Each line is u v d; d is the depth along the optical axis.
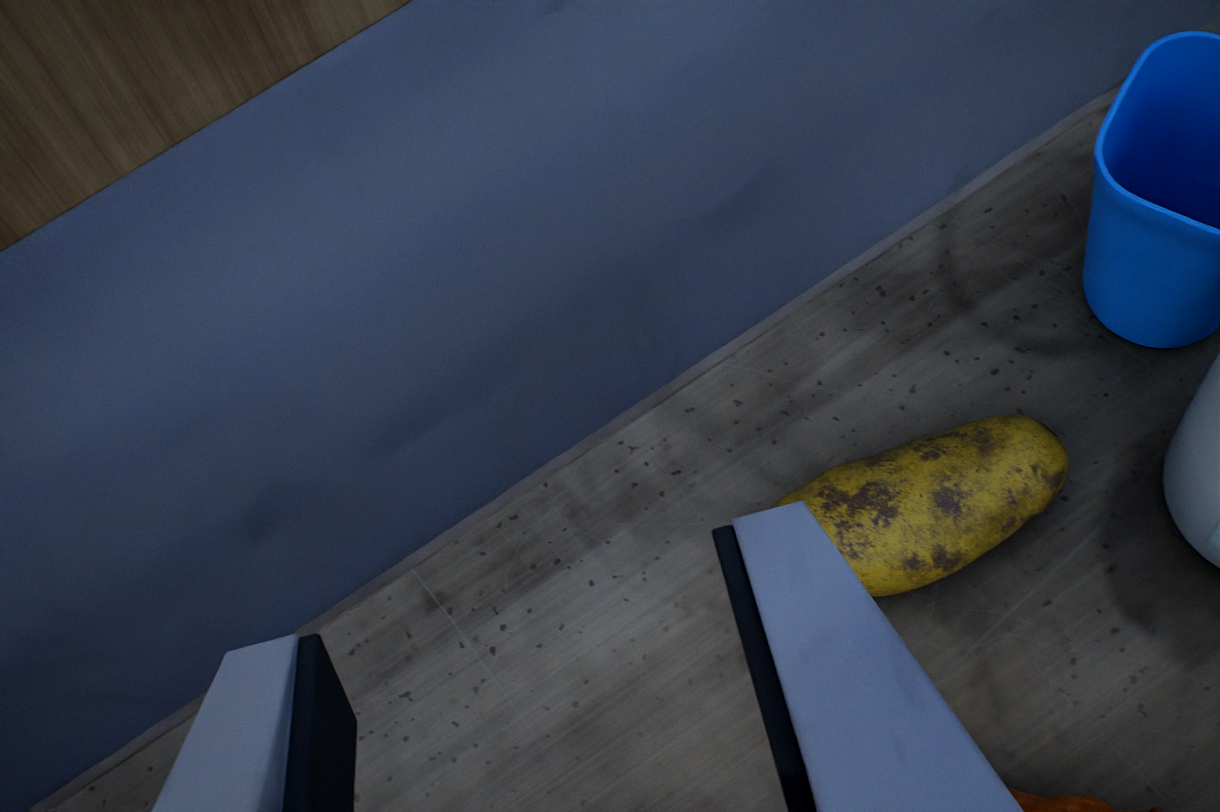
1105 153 0.515
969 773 0.109
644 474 0.579
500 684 0.555
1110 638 0.542
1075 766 0.527
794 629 0.130
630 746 0.543
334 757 0.144
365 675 0.561
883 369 0.585
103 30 0.376
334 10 0.415
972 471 0.529
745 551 0.143
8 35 0.361
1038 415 0.573
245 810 0.127
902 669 0.121
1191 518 0.534
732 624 0.555
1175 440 0.541
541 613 0.563
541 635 0.560
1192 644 0.538
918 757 0.111
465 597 0.568
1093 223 0.532
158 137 0.414
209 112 0.418
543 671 0.555
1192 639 0.539
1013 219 0.603
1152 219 0.494
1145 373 0.575
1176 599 0.544
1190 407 0.526
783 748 0.124
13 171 0.394
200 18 0.390
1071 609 0.546
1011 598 0.550
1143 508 0.557
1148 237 0.506
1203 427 0.502
